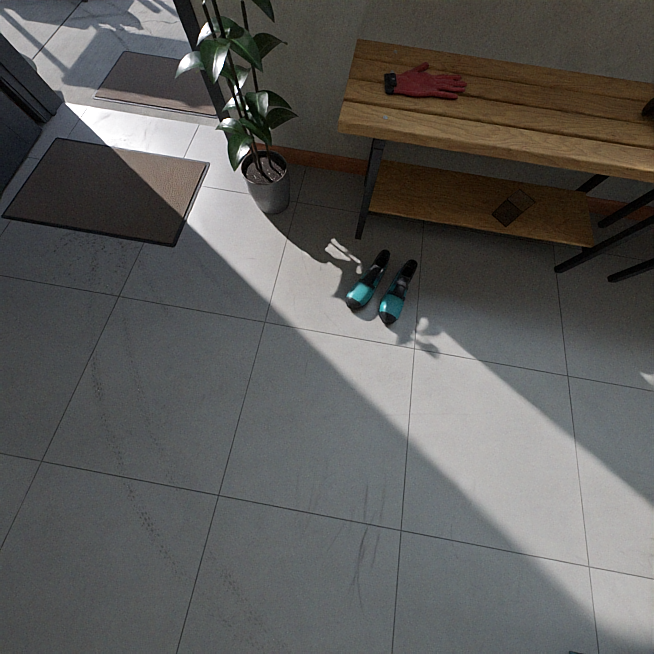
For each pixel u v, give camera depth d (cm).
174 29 136.3
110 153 108.3
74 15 137.1
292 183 107.4
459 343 88.6
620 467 78.3
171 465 74.4
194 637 63.2
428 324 90.3
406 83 59.2
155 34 134.5
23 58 102.1
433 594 67.4
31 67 104.9
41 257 93.2
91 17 137.1
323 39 70.2
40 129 109.8
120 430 76.8
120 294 89.9
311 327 88.5
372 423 79.7
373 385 83.3
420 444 78.3
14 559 66.7
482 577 68.8
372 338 88.1
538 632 65.7
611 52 63.1
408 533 71.3
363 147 98.7
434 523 72.2
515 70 64.1
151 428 77.2
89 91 120.0
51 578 65.8
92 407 78.4
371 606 66.2
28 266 92.0
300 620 64.9
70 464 73.6
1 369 80.9
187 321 87.7
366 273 86.7
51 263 92.6
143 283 91.4
